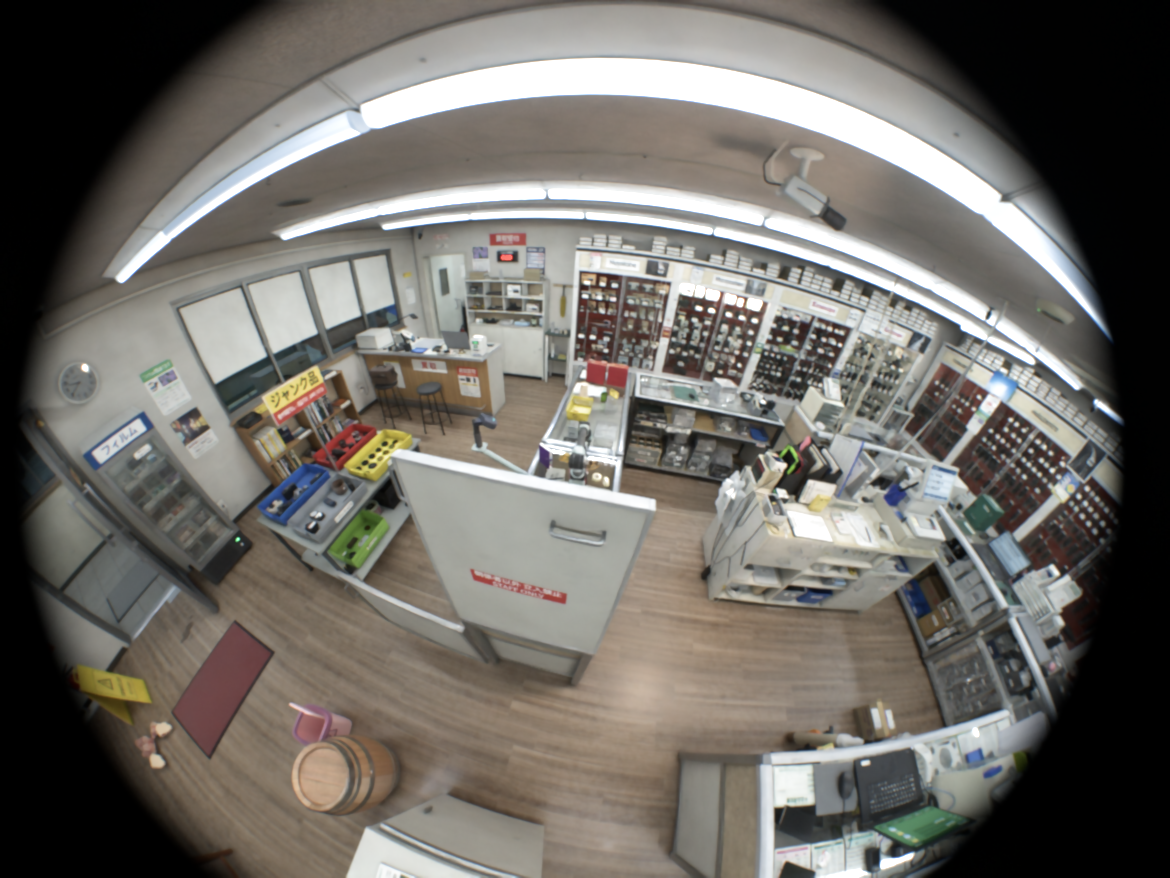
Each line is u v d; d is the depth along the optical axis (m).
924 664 1.422
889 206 0.529
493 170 1.051
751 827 0.564
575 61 0.259
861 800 0.486
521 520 0.631
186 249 1.037
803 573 1.676
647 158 0.794
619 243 3.193
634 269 3.367
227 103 0.178
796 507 1.671
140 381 1.175
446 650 1.717
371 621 1.786
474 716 1.422
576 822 1.012
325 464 1.936
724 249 3.046
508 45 0.232
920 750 0.536
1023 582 0.927
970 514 1.527
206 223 0.753
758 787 0.636
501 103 0.451
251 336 2.141
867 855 0.328
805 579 1.793
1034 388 1.438
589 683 1.628
